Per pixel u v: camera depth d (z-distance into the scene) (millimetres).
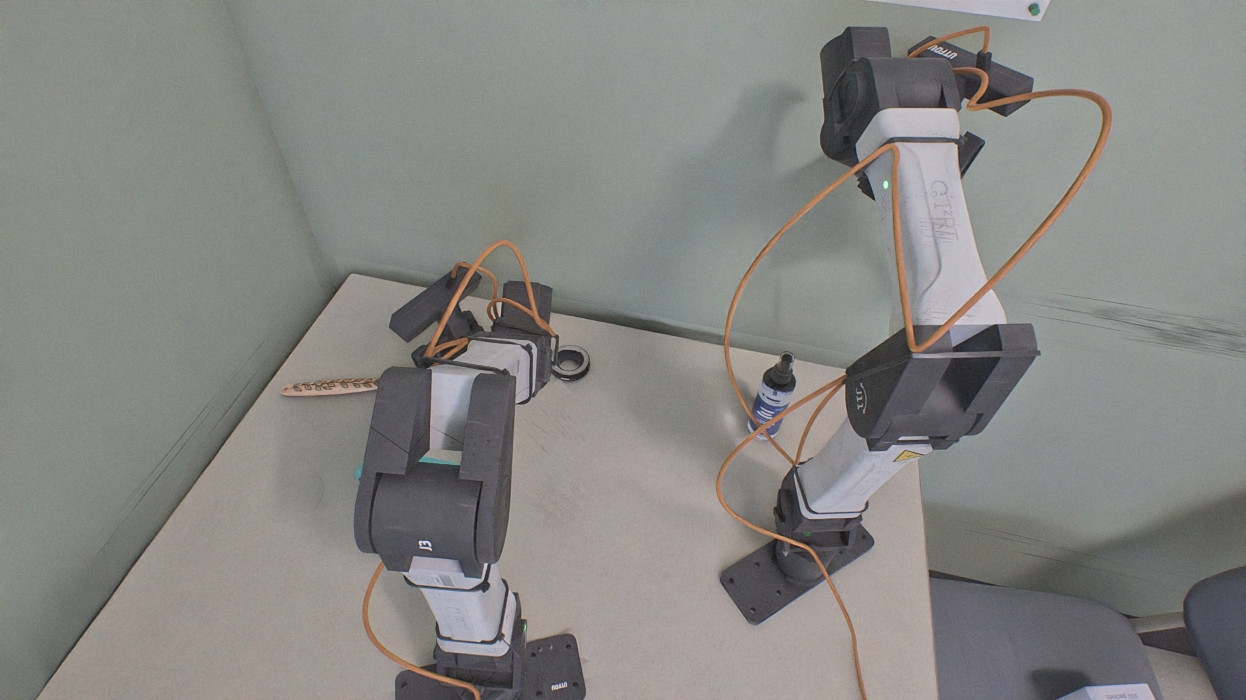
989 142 756
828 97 612
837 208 866
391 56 861
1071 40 661
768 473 904
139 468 874
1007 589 1093
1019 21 660
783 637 760
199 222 895
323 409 958
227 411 1022
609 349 1049
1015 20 661
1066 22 651
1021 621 1047
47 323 712
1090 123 714
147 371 857
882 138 511
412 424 436
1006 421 1076
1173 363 914
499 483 429
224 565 800
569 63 809
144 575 789
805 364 1037
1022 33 667
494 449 430
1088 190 768
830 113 619
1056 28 657
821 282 961
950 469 1200
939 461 1191
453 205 1024
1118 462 1083
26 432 712
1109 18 640
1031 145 746
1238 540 1152
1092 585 1364
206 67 855
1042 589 1421
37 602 762
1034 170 766
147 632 746
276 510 850
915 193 489
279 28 870
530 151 917
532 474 895
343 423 943
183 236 872
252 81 940
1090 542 1259
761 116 799
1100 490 1143
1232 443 994
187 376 927
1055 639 1028
